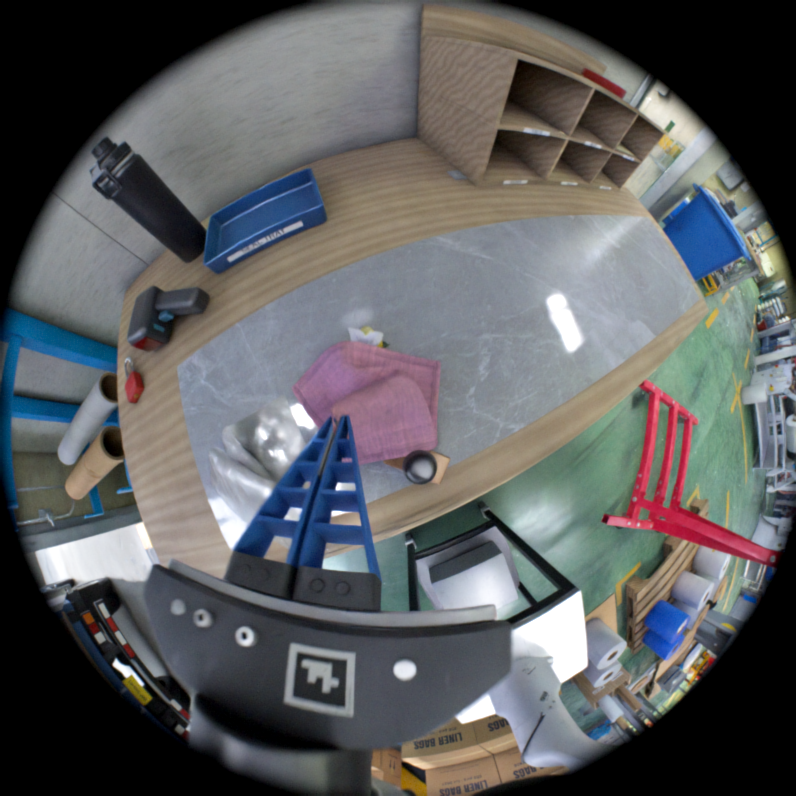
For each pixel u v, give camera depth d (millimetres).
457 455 230
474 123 188
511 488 973
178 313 231
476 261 259
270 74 98
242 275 263
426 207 276
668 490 940
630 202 307
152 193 127
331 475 103
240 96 111
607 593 860
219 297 259
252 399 238
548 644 273
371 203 278
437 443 220
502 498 967
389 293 253
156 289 210
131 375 228
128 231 185
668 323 255
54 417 234
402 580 917
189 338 252
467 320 248
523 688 199
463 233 266
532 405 236
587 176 282
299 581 58
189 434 232
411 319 248
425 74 155
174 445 232
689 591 526
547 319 250
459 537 758
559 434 235
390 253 261
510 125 167
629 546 903
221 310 256
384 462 208
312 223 262
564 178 288
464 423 234
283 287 259
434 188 283
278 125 198
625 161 229
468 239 264
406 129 293
